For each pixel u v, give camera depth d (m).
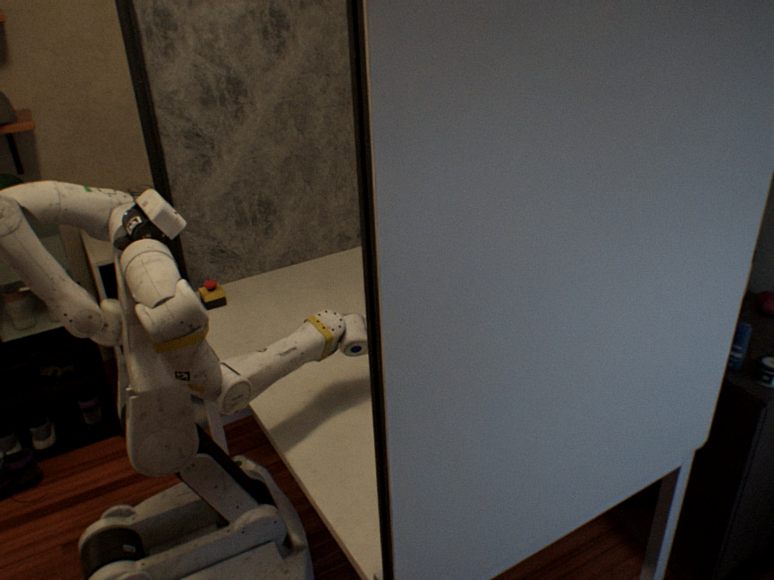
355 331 1.589
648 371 1.238
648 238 1.071
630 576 2.022
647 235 1.066
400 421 0.933
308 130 2.237
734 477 1.658
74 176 2.524
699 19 0.930
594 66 0.860
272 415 1.646
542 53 0.806
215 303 2.139
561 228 0.950
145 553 1.779
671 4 0.889
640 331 1.168
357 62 0.717
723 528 1.733
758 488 1.713
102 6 2.342
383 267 0.808
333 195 2.389
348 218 2.461
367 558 1.252
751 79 1.050
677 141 1.012
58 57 2.338
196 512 1.803
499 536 1.192
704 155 1.063
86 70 2.399
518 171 0.862
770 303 1.815
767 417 1.559
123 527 1.696
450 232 0.842
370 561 1.245
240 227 2.247
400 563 1.067
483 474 1.089
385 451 0.957
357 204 2.458
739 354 1.592
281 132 2.189
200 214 2.155
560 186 0.915
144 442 1.446
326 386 1.745
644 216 1.042
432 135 0.769
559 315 1.028
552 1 0.783
